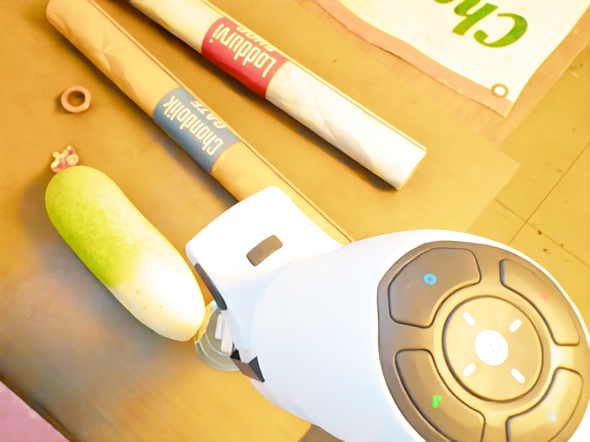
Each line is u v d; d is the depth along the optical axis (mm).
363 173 637
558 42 769
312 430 1373
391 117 657
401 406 173
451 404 171
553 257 1488
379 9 790
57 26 659
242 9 699
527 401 176
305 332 217
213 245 316
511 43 772
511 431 172
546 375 179
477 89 753
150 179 638
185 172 640
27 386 576
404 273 187
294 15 696
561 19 781
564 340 183
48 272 609
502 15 785
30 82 673
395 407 173
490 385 175
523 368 179
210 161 600
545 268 1480
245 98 665
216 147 596
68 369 581
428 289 183
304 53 681
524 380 177
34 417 551
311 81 621
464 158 641
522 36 775
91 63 680
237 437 561
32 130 656
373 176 636
